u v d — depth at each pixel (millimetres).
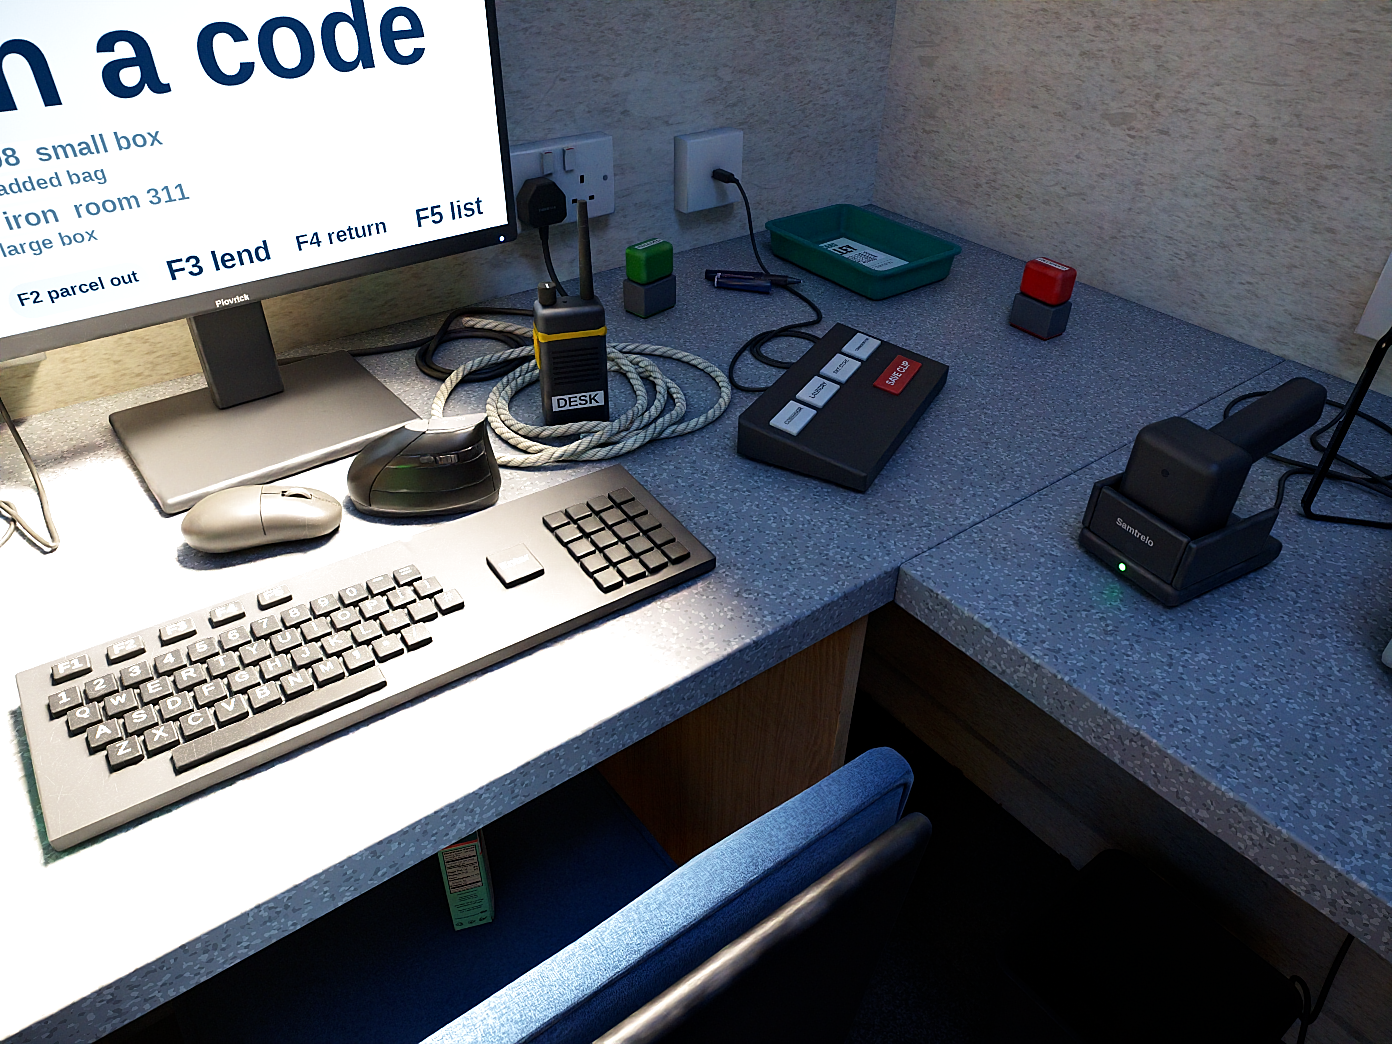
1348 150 906
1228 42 955
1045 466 830
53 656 620
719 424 877
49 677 576
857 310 1090
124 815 513
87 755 535
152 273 733
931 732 1715
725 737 1015
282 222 776
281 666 587
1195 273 1062
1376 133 884
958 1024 1332
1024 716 1529
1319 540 751
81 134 663
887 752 552
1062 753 1490
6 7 607
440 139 827
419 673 596
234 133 723
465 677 612
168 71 678
